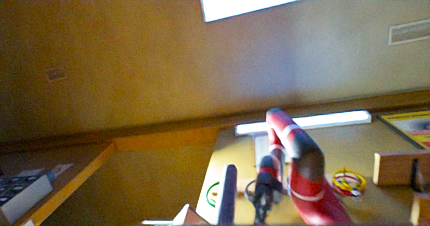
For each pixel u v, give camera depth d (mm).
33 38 2557
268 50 2098
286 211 1123
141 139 2435
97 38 2399
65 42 2493
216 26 2114
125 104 2625
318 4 1886
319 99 2163
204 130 2239
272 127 1151
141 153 2838
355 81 2041
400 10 1792
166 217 3161
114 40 2368
